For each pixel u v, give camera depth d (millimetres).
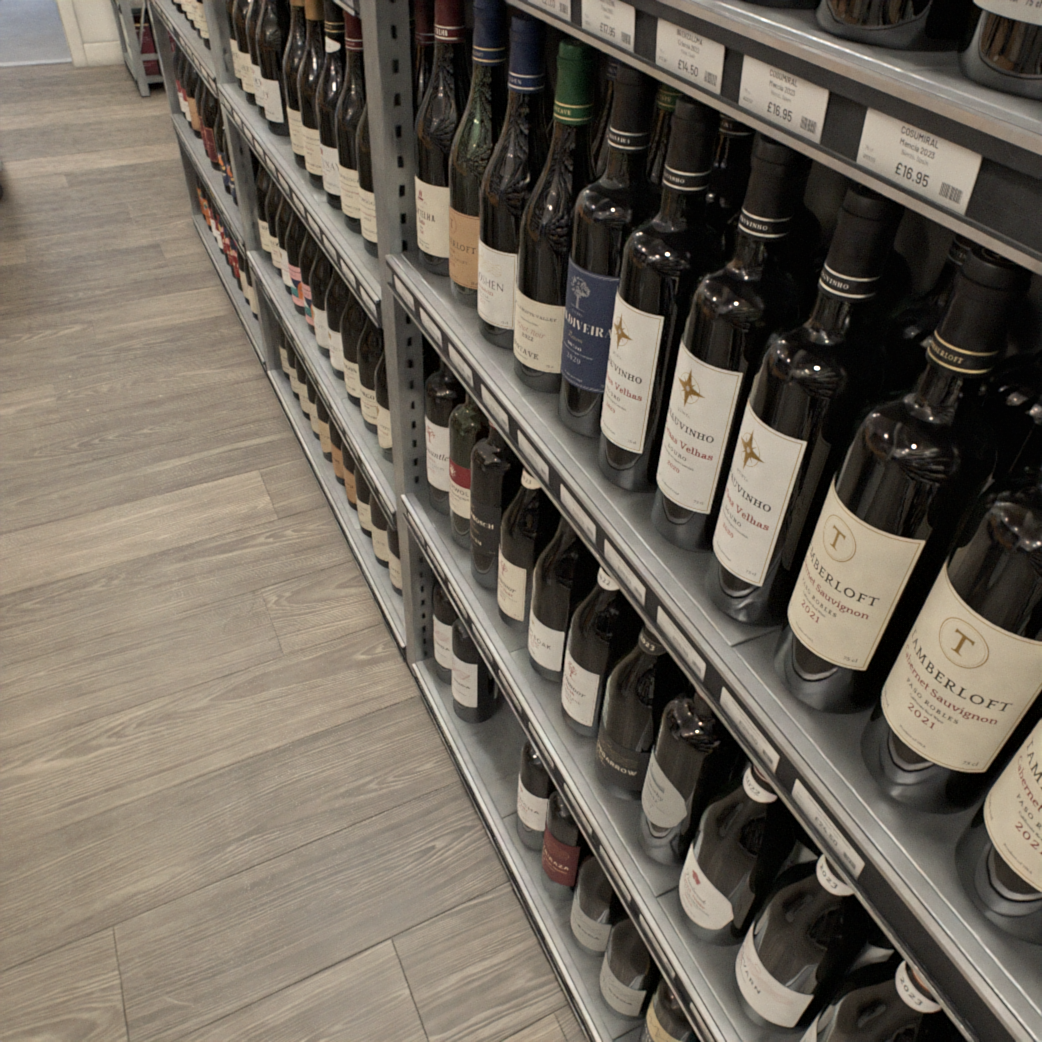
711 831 745
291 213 1796
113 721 1522
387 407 1406
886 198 450
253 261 2032
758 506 564
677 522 673
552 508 1003
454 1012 1195
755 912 785
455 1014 1193
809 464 530
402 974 1229
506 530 1023
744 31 423
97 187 3270
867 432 462
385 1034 1171
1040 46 333
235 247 2504
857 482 473
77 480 2002
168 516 1923
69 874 1317
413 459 1344
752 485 560
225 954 1240
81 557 1818
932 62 385
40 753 1469
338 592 1773
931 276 848
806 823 555
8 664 1605
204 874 1325
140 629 1679
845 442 521
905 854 505
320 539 1887
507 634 1112
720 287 559
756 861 725
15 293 2642
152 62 4096
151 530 1887
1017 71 342
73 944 1242
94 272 2763
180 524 1905
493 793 1380
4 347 2412
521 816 1276
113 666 1611
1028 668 429
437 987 1218
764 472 548
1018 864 441
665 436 655
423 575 1534
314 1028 1173
